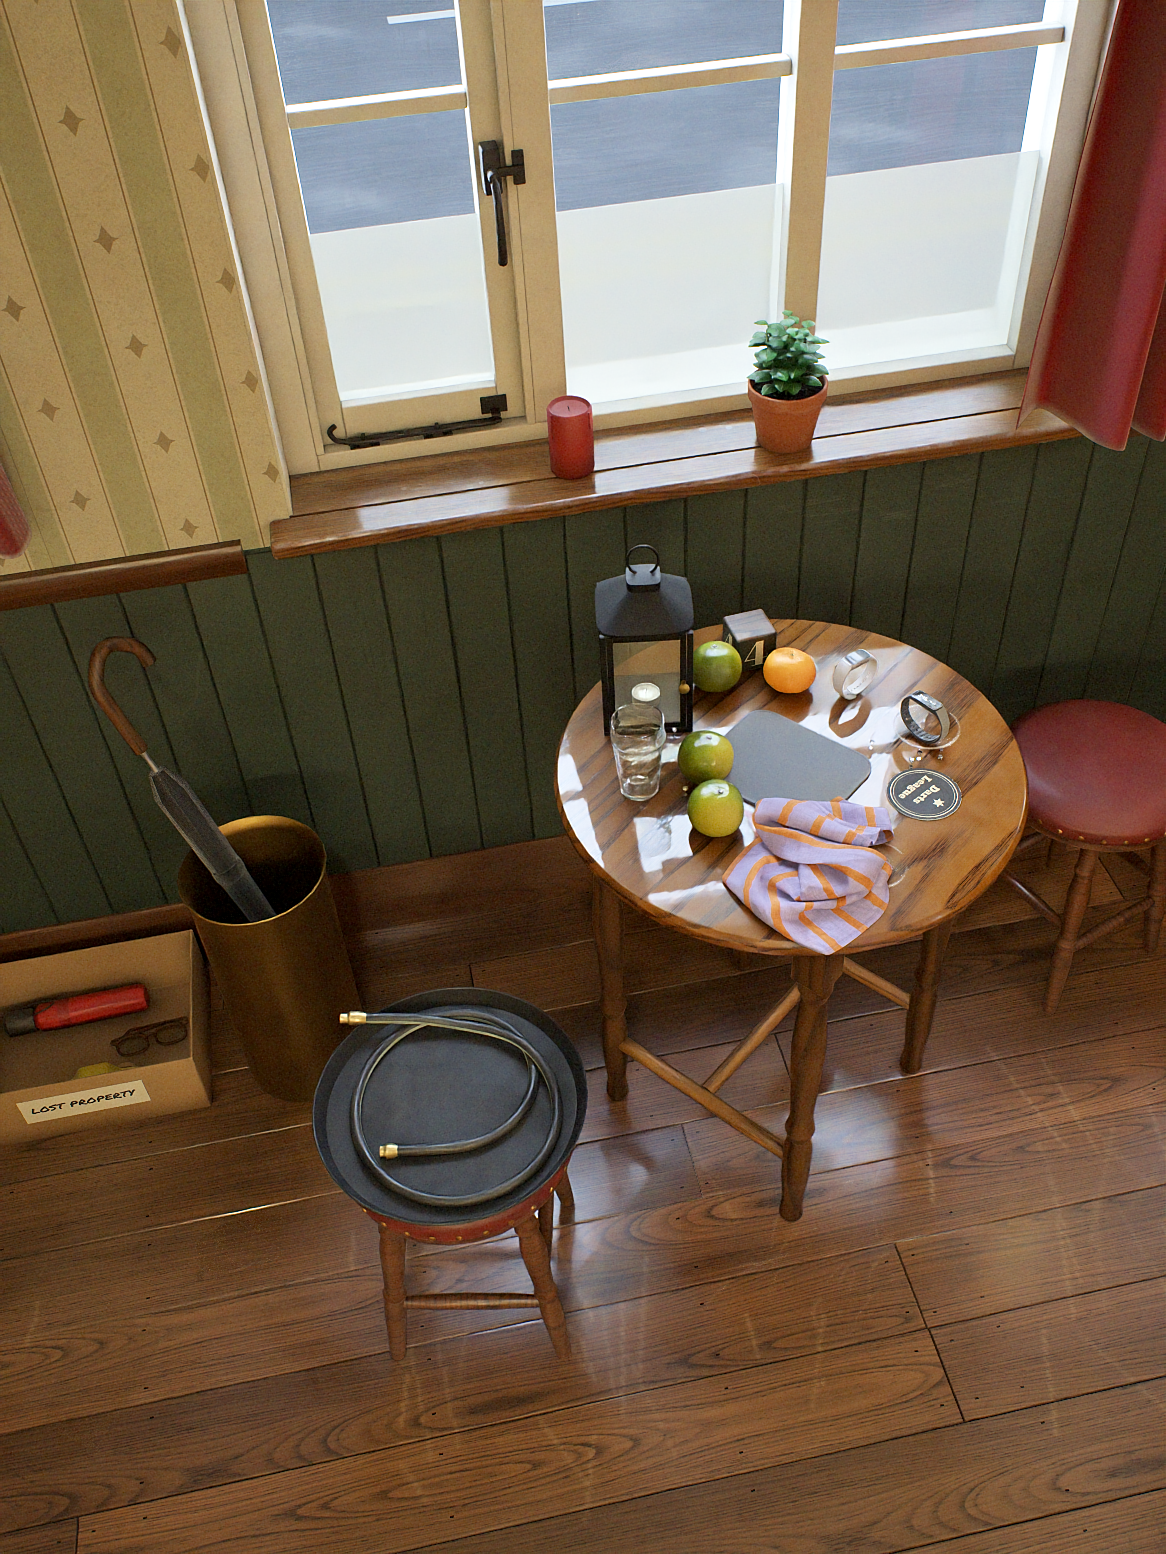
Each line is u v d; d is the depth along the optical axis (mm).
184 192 1711
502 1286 2146
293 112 1805
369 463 2133
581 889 2697
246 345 1856
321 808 2446
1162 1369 2011
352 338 2037
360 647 2227
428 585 2172
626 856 1761
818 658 2015
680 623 1798
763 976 2539
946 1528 1876
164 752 2294
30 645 2105
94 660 1968
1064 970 2378
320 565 2109
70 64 1593
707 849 1763
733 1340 2070
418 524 2015
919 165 2019
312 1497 1942
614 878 1736
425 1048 1903
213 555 2038
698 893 1712
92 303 1780
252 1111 2389
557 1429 1991
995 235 2117
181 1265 2195
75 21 1565
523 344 2050
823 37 1840
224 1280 2175
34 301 1764
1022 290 2164
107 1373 2079
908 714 1894
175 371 1861
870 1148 2283
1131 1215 2179
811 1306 2101
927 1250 2155
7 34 1561
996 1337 2055
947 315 2193
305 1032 2261
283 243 1906
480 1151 1787
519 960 2592
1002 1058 2395
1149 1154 2252
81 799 2327
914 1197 2218
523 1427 1995
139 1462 1986
